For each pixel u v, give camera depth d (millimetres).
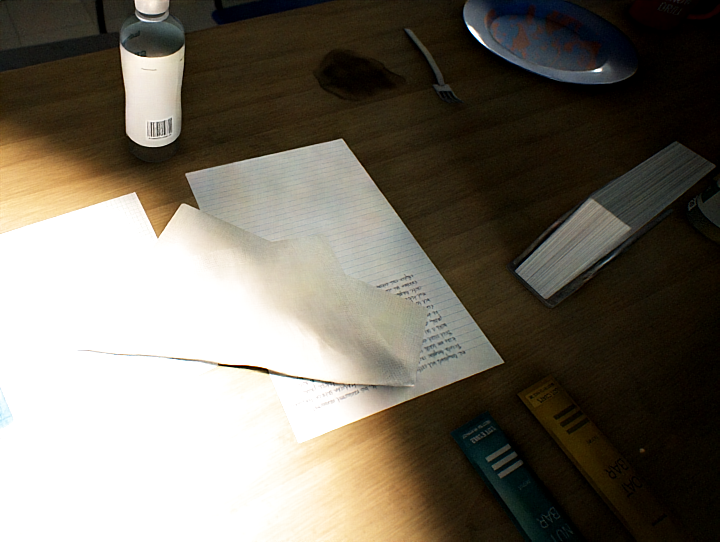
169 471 389
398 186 596
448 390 443
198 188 576
